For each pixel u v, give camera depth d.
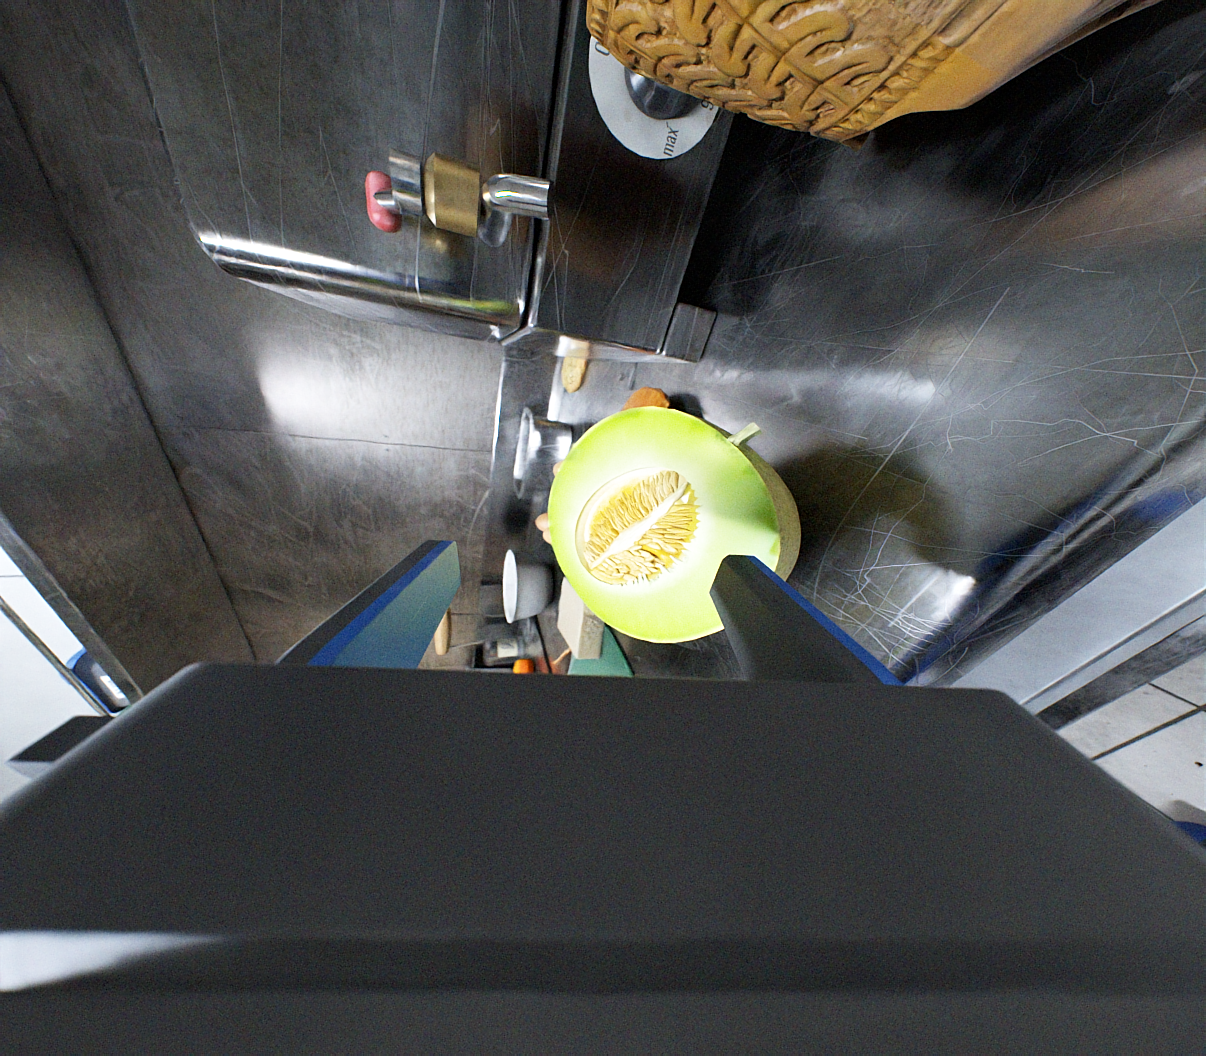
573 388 0.529
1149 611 0.307
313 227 0.171
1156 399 0.087
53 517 0.400
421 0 0.142
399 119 0.158
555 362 0.594
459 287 0.198
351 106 0.153
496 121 0.165
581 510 0.221
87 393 0.430
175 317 0.466
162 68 0.136
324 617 0.806
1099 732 0.631
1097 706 0.523
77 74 0.350
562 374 0.549
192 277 0.449
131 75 0.358
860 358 0.153
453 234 0.184
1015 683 0.378
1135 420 0.090
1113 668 0.513
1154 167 0.089
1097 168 0.097
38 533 0.386
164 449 0.546
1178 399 0.085
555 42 0.157
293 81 0.145
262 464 0.592
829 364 0.166
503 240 0.185
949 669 0.142
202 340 0.485
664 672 0.285
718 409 0.237
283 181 0.160
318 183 0.163
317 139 0.155
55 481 0.400
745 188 0.222
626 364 0.365
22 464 0.369
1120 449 0.092
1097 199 0.097
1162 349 0.087
